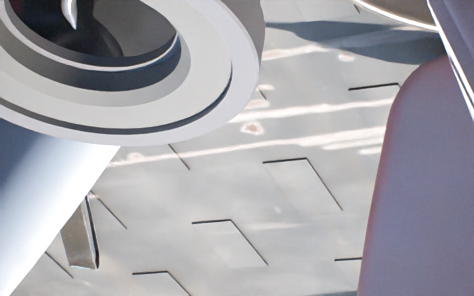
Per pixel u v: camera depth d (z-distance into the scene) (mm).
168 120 224
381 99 598
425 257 508
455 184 520
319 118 619
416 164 526
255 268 756
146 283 788
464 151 526
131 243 750
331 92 600
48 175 417
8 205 450
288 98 609
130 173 684
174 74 215
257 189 681
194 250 747
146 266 772
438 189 520
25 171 433
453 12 69
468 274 503
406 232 513
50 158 413
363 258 514
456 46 69
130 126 227
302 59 582
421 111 537
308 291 771
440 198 518
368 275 508
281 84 600
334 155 644
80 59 224
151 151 661
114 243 753
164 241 743
